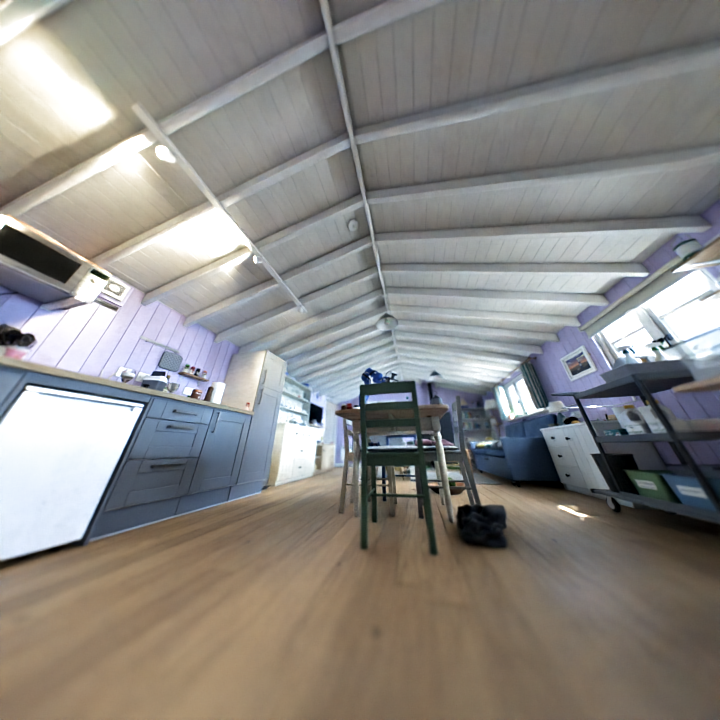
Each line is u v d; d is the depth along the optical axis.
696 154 1.111
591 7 0.881
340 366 4.312
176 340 2.211
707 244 1.207
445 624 0.590
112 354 1.716
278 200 1.672
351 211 1.905
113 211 1.447
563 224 1.605
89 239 1.535
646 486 1.318
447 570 0.850
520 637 0.547
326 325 3.208
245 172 1.475
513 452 2.739
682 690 0.425
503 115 1.210
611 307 1.955
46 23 0.894
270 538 1.183
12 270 1.153
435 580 0.787
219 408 1.979
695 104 1.018
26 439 0.985
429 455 1.648
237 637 0.559
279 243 1.846
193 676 0.463
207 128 1.260
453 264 2.211
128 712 0.401
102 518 1.229
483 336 3.299
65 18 0.897
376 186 1.736
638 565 0.869
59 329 1.466
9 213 1.241
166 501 1.545
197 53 1.050
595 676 0.453
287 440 3.214
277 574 0.839
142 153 1.269
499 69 1.076
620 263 1.762
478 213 1.715
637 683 0.438
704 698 0.411
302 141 1.427
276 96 1.234
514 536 1.166
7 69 0.950
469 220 1.783
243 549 1.055
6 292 1.284
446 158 1.453
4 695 0.431
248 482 2.300
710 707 0.397
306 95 1.266
